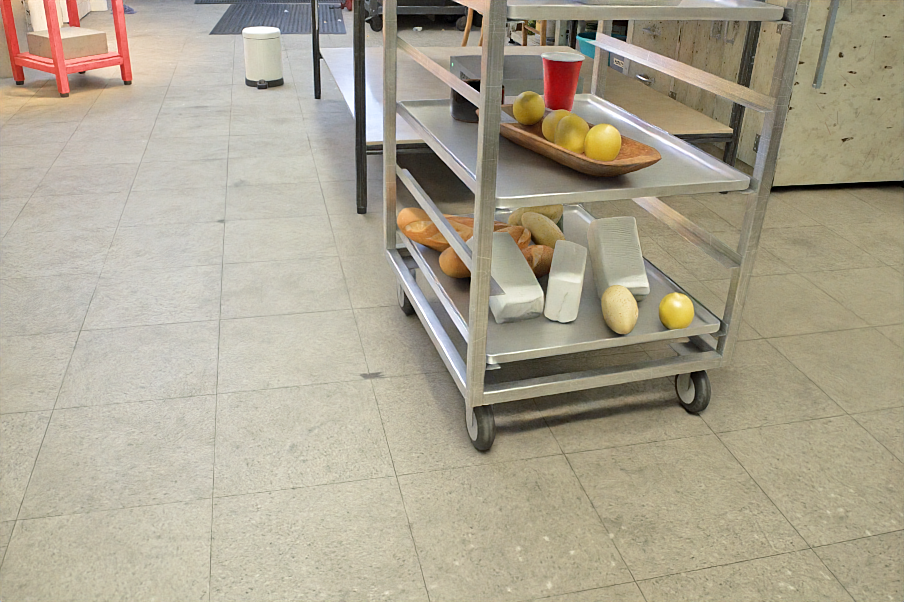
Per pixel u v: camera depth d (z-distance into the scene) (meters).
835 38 2.496
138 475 1.328
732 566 1.192
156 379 1.587
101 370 1.607
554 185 1.294
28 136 3.046
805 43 2.479
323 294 1.942
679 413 1.547
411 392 1.581
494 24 1.052
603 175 1.307
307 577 1.147
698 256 2.228
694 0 1.357
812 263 2.215
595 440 1.462
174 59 4.437
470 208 2.496
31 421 1.446
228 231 2.269
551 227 1.665
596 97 1.801
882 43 2.544
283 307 1.876
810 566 1.194
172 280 1.981
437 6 5.524
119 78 3.979
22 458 1.352
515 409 1.541
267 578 1.142
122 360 1.644
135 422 1.458
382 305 1.902
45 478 1.310
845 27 2.486
